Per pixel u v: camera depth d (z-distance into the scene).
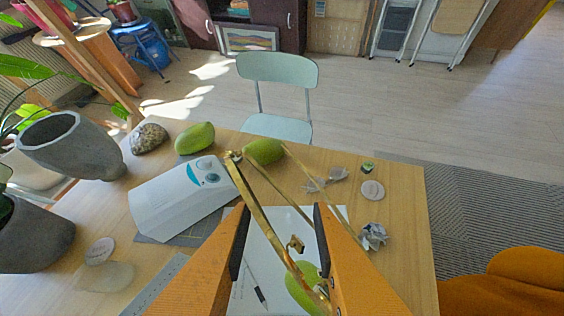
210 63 2.326
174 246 0.422
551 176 1.341
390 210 0.458
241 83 2.071
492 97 1.841
